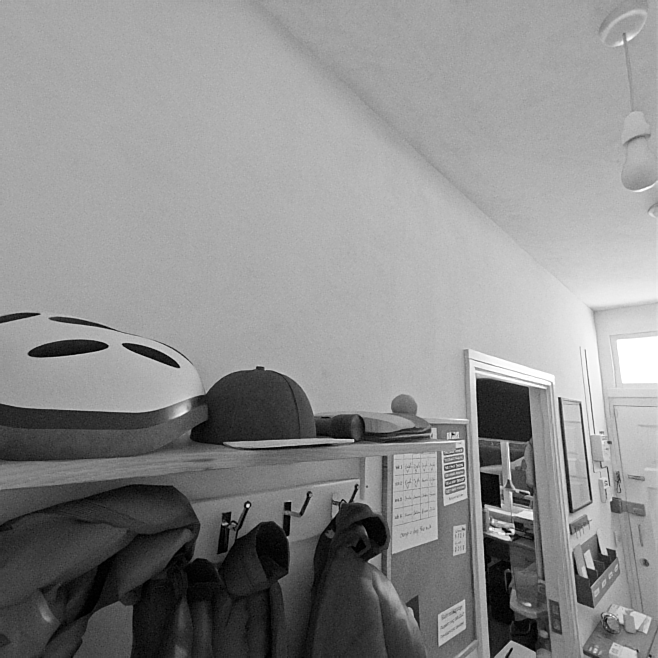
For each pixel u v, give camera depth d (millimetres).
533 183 1363
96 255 524
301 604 693
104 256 531
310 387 772
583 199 1451
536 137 1144
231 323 660
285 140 809
